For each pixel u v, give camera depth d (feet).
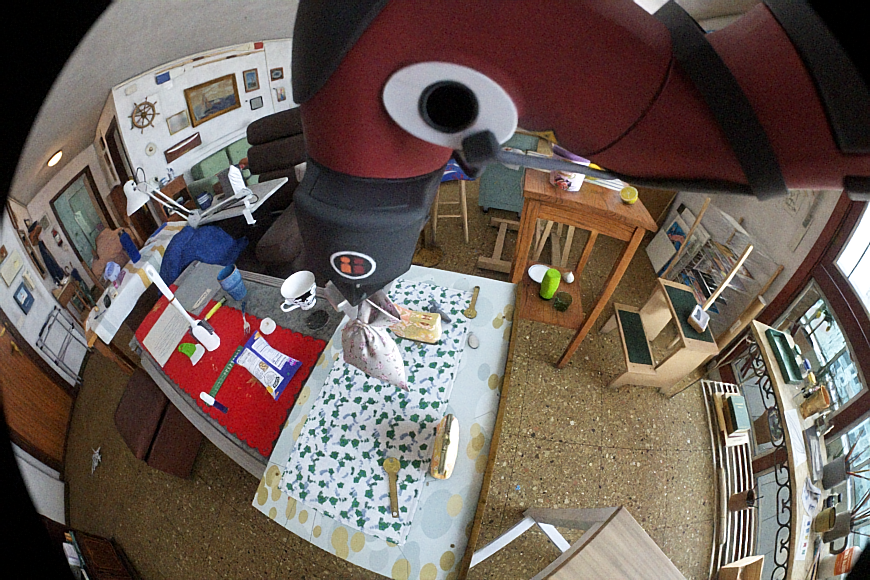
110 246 1.876
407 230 0.364
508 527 2.573
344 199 0.314
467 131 0.253
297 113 3.275
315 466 1.123
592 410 3.616
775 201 2.139
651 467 2.926
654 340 4.492
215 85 5.345
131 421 1.540
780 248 2.175
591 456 3.150
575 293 3.763
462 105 0.398
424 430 1.313
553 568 0.927
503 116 0.231
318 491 1.038
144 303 2.737
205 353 1.784
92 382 2.355
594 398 3.746
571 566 0.876
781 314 2.203
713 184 0.205
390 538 0.930
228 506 2.206
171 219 5.778
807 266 1.549
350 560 0.826
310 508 0.972
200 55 3.560
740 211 3.196
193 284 2.360
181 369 1.627
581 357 4.241
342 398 1.396
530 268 3.995
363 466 1.160
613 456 3.119
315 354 1.896
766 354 1.686
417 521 1.002
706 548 1.774
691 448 3.007
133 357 3.365
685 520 2.233
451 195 7.891
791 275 1.942
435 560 0.874
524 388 3.873
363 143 0.284
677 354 2.870
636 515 2.481
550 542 2.402
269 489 0.988
